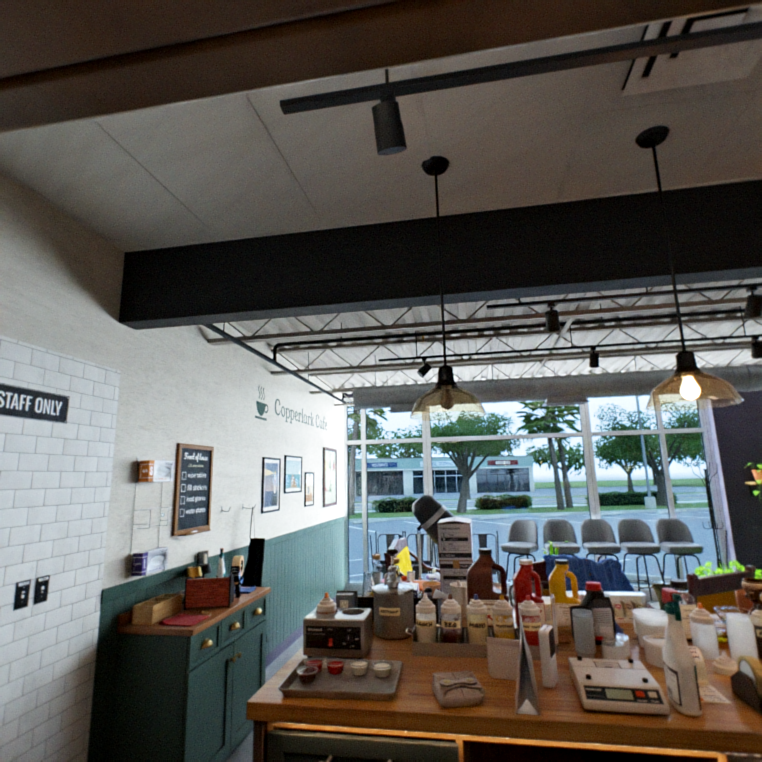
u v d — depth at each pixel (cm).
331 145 200.8
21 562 212.0
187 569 323.7
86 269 258.5
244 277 270.6
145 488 294.8
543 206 247.1
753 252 224.6
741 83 172.9
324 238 266.2
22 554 212.7
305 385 594.6
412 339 471.3
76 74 9.9
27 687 211.4
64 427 238.6
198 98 10.6
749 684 124.6
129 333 288.7
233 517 399.5
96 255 266.2
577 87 173.5
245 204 242.3
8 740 201.7
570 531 657.7
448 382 191.2
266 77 10.1
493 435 717.6
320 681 146.1
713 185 233.7
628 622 196.0
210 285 273.6
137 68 9.8
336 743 130.9
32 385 222.4
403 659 162.6
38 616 218.6
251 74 10.0
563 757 179.0
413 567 657.5
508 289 242.9
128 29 9.0
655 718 120.0
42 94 10.4
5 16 8.7
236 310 267.6
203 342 369.4
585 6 8.7
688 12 8.9
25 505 215.5
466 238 251.3
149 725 252.9
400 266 255.0
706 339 383.1
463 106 181.3
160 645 259.9
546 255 242.0
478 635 164.4
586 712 123.7
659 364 617.7
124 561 273.7
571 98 178.6
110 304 274.6
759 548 619.4
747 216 228.1
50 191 227.9
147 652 260.5
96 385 260.7
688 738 114.4
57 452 233.7
